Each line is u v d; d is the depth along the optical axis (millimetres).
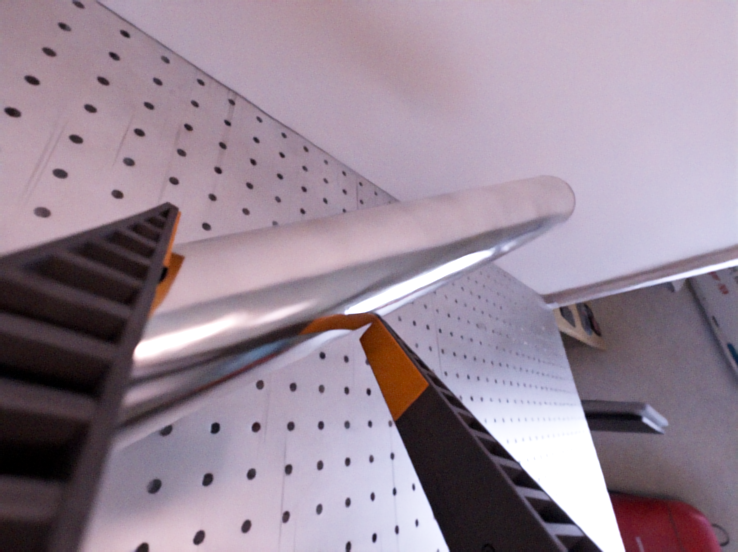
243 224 252
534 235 263
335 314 128
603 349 1705
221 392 107
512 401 485
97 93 207
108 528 148
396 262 149
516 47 266
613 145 366
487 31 254
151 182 212
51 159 178
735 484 1368
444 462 105
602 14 247
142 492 160
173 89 247
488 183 414
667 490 1492
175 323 91
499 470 94
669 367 1602
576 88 301
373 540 246
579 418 686
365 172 387
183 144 238
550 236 538
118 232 71
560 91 303
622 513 1377
